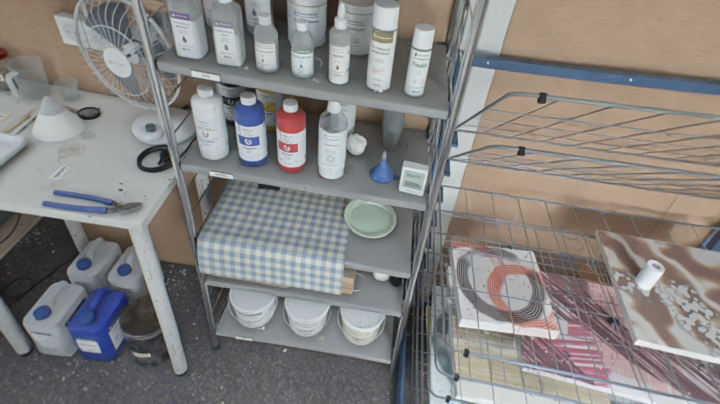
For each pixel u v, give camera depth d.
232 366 1.921
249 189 1.738
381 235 1.601
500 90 1.493
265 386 1.873
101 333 1.782
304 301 1.867
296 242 1.561
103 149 1.467
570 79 1.446
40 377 1.838
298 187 1.335
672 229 1.761
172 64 1.141
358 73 1.217
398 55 1.322
